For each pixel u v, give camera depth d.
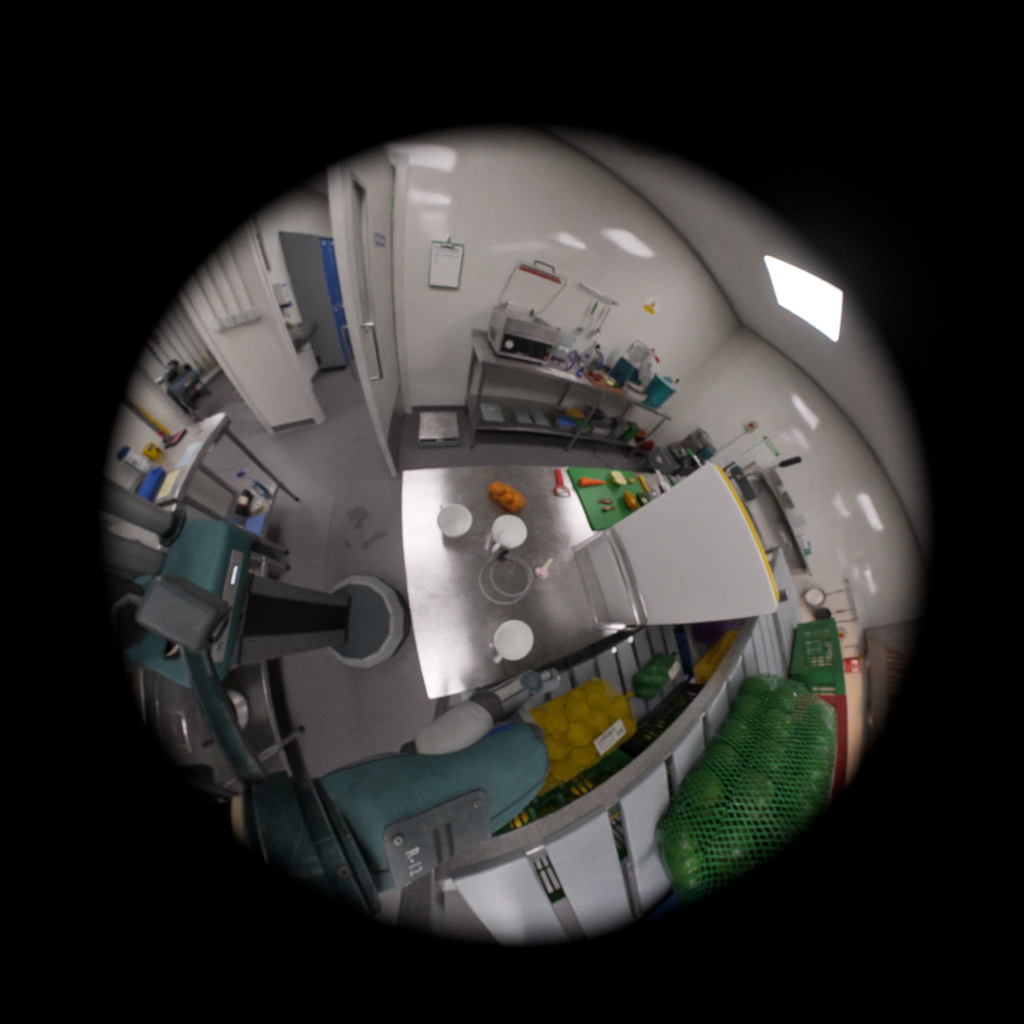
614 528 0.511
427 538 0.522
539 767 0.061
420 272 0.696
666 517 0.374
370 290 0.477
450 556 0.522
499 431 2.084
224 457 0.941
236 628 0.159
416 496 0.560
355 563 1.165
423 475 0.595
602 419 2.282
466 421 2.013
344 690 0.821
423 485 0.581
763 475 1.323
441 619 0.452
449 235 0.510
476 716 0.075
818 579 0.903
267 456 1.154
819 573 0.897
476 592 0.504
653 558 0.417
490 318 1.169
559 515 0.684
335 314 1.222
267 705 0.448
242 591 0.184
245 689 0.420
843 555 0.662
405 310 0.920
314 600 0.583
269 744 0.351
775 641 0.276
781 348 0.728
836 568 0.726
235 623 0.158
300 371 0.960
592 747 0.297
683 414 2.239
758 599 0.202
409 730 0.846
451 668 0.410
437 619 0.449
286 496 1.125
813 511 0.949
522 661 0.463
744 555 0.227
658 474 1.008
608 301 1.082
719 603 0.270
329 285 0.886
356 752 0.662
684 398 2.138
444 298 0.927
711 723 0.145
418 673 1.026
